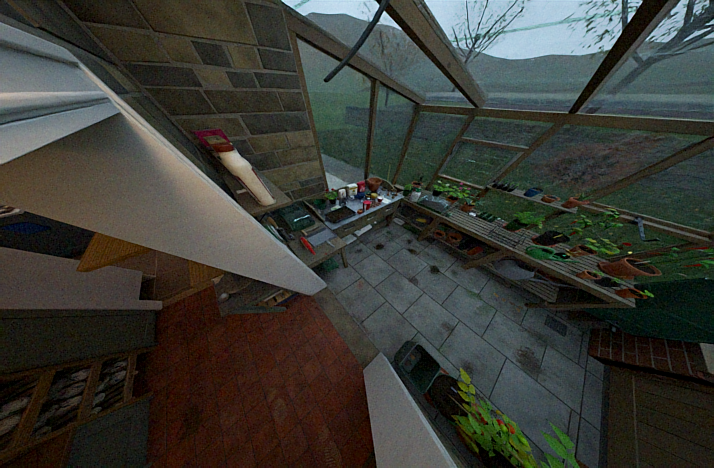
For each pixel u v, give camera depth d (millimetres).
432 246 2270
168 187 293
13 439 688
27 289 1015
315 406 1098
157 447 962
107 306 1232
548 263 1262
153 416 1054
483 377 1222
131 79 555
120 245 415
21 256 1092
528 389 1175
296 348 1344
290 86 891
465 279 1870
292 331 1439
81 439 800
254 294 950
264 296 1038
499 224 1631
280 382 1185
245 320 1503
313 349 1340
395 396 709
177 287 1744
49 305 999
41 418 828
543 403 1123
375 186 1923
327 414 1070
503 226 1583
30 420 740
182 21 572
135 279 1624
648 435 926
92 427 847
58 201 230
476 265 1785
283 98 912
